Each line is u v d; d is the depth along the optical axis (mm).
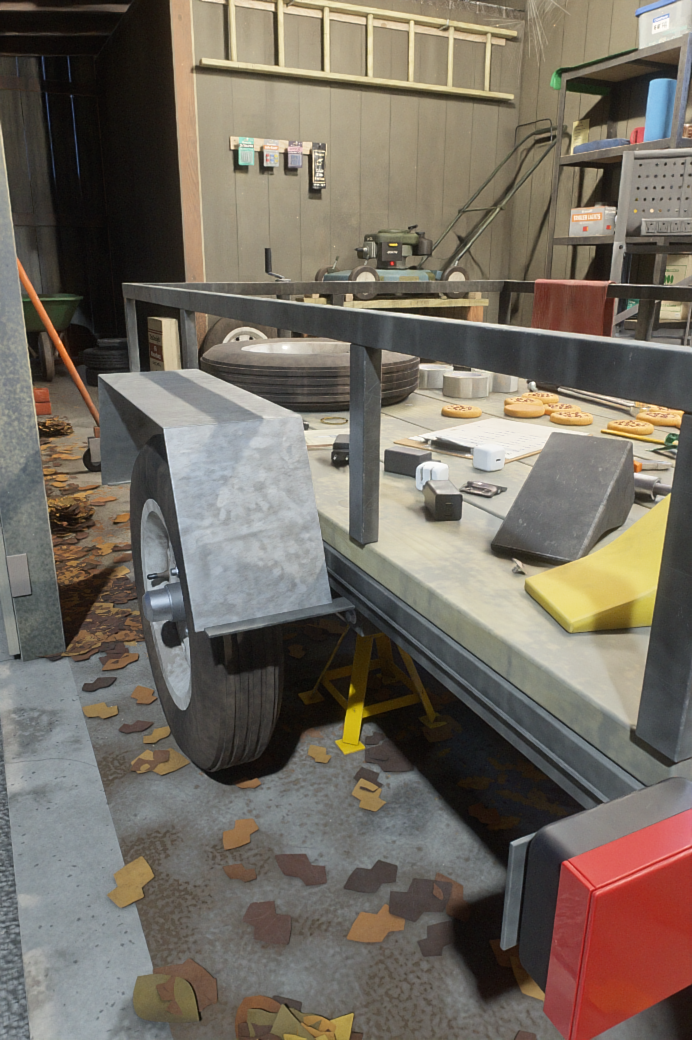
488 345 601
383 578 840
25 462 1474
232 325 4493
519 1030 822
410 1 4515
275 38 4252
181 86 4117
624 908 390
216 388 1123
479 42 4776
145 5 4423
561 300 2212
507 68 4909
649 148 3664
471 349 622
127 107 5198
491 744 1319
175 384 1160
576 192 4673
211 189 4340
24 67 5894
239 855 1068
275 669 996
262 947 923
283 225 4579
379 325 756
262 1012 824
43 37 5827
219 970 892
